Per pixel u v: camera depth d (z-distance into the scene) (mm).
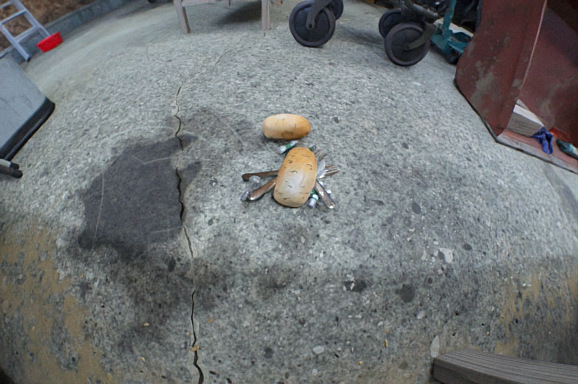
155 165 377
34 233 276
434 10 446
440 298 260
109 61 718
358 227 325
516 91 376
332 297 268
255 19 950
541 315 213
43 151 403
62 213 308
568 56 346
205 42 738
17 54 1201
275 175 372
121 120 457
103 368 184
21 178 349
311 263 294
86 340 200
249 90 516
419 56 616
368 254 301
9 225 275
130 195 339
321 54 673
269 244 307
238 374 209
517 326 213
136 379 186
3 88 291
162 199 338
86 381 166
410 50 612
